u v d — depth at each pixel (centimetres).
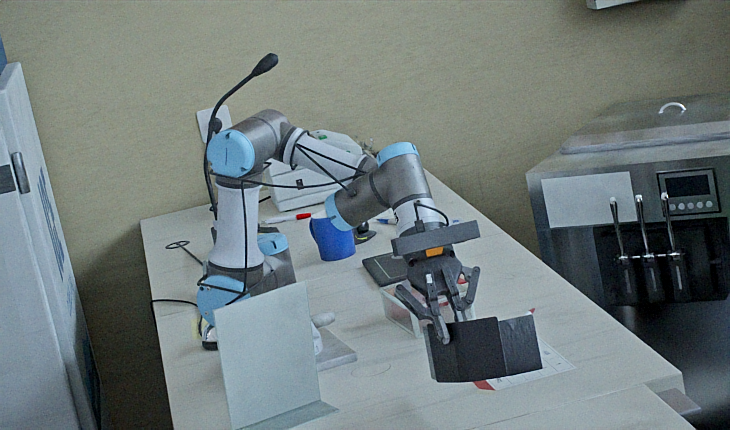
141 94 418.6
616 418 218.9
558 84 435.6
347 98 427.3
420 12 426.1
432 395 244.0
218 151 249.5
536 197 365.1
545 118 436.7
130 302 428.2
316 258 342.5
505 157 437.0
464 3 427.5
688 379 370.9
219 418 254.1
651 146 365.0
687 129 362.6
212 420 253.9
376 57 426.5
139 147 421.0
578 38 434.1
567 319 266.0
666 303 362.7
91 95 416.6
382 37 425.7
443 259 236.9
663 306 368.5
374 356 268.7
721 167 342.7
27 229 344.9
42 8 410.5
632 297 359.7
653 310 370.0
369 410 243.4
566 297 278.0
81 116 417.2
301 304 243.8
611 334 253.8
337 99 426.9
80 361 367.7
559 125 437.7
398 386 251.4
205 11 417.2
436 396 243.2
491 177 437.4
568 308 271.7
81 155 419.0
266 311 241.2
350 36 424.4
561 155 375.8
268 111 261.1
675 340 369.6
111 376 431.1
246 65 421.5
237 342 240.7
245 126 252.3
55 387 351.4
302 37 422.4
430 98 430.8
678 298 354.6
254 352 242.7
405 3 425.0
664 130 365.6
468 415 232.4
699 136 360.4
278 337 243.9
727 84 443.2
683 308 366.4
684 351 369.3
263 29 420.5
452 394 242.6
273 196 396.7
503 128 435.4
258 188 253.5
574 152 375.0
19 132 351.5
